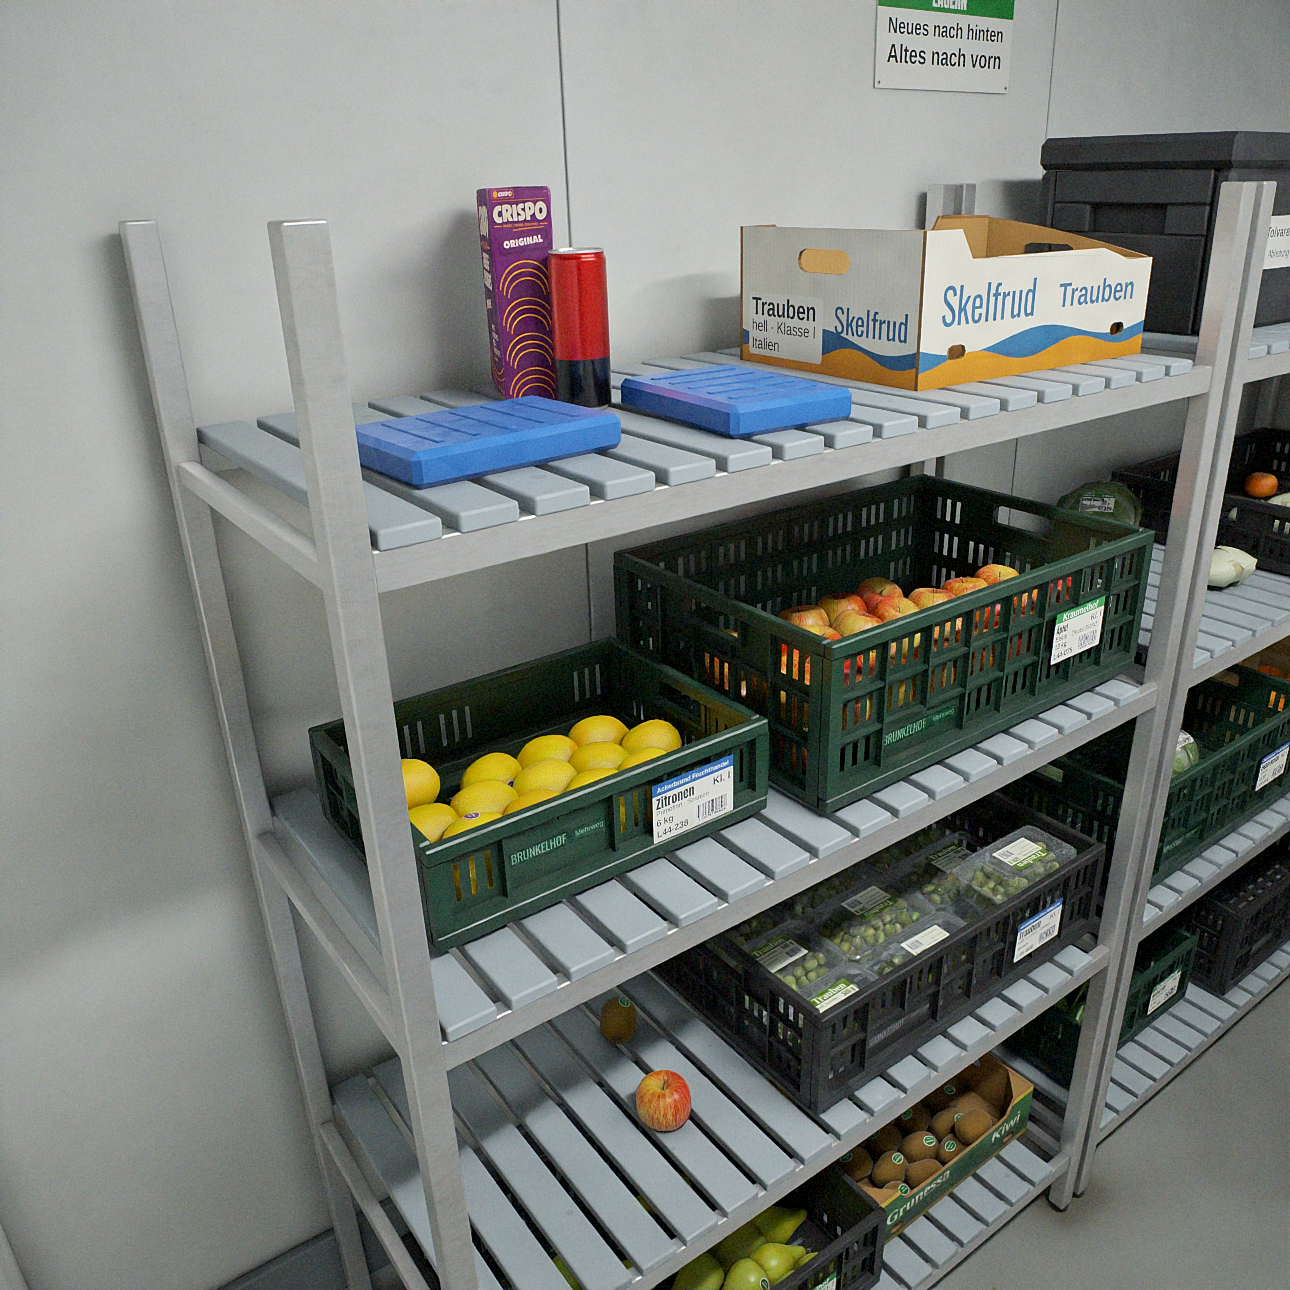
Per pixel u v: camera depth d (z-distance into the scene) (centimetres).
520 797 110.9
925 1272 164.5
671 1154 133.1
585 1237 121.9
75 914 118.7
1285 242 147.9
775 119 141.1
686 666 133.6
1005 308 116.0
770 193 144.4
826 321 121.0
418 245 118.4
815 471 95.4
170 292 105.1
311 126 108.0
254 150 105.5
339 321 66.3
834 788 116.4
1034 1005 156.3
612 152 128.7
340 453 69.0
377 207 114.4
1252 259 128.1
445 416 92.7
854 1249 166.2
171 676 117.0
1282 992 239.6
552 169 124.9
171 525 112.1
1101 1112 185.7
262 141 105.7
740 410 93.0
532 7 117.4
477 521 76.7
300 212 110.0
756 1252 160.9
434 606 133.8
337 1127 150.1
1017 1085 184.6
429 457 81.0
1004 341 117.5
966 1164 178.0
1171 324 147.4
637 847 108.4
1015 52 163.4
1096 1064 177.1
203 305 107.3
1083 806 176.1
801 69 141.1
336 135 109.7
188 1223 140.2
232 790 125.4
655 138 131.6
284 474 88.0
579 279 101.8
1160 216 146.4
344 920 140.2
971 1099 195.2
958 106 159.8
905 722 122.1
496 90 118.0
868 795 123.0
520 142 121.6
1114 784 169.1
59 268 98.8
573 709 135.6
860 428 97.0
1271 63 205.8
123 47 96.2
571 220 128.4
